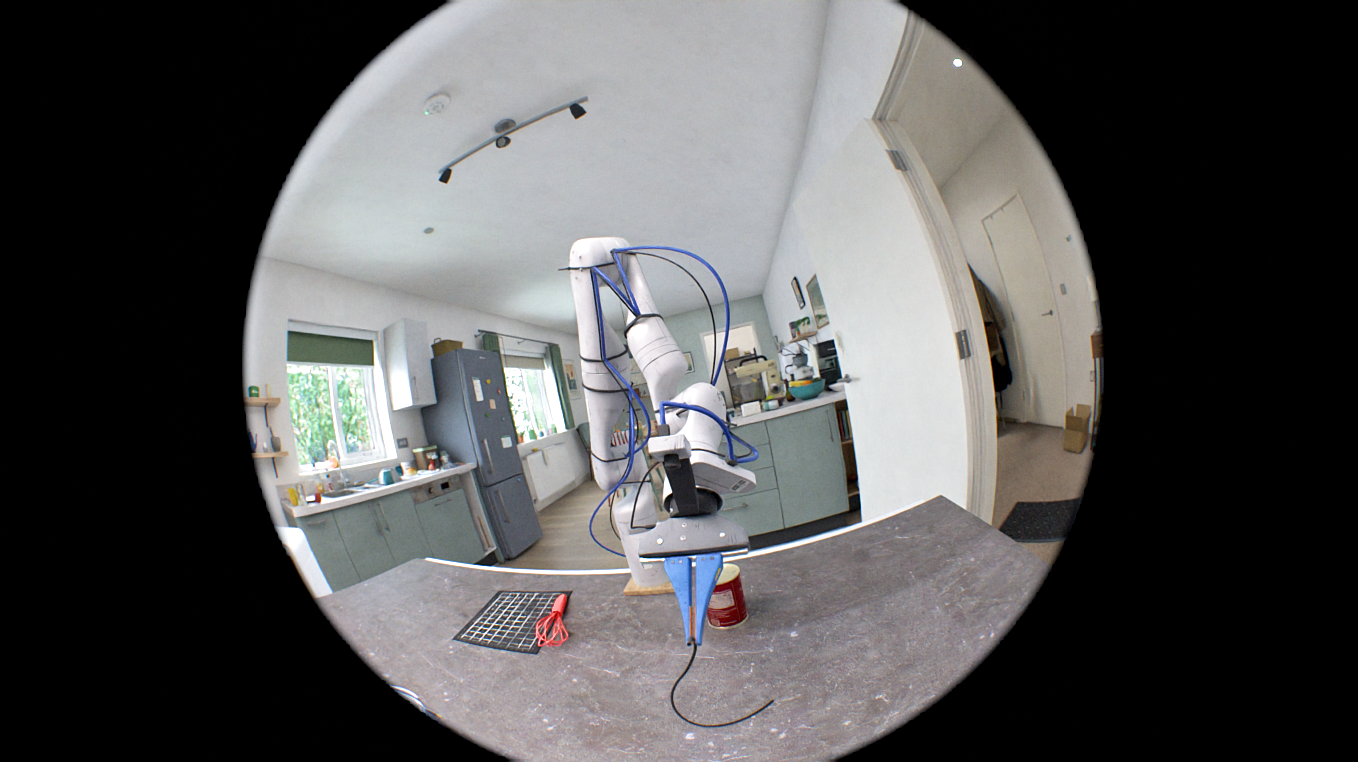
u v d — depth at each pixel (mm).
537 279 3881
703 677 401
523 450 4598
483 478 2755
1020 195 1535
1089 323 921
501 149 1642
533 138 1653
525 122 1423
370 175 1232
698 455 427
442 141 1341
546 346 6013
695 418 536
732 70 1398
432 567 931
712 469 427
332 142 715
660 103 1627
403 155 1265
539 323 5764
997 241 2232
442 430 2834
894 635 344
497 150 1636
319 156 707
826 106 1552
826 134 1755
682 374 618
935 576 439
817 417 2187
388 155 1184
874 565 588
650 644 525
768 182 2793
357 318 2217
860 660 324
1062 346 1466
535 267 3538
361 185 1253
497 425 3114
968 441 1051
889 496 1636
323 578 587
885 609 427
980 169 2008
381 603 559
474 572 919
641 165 2249
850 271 1682
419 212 1870
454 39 667
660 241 3708
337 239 1549
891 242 1309
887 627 374
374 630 387
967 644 200
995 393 2843
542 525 3800
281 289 1189
